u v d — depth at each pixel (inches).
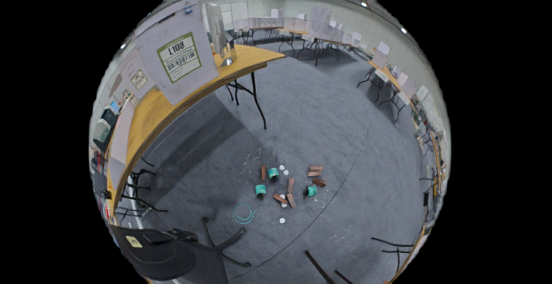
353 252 22.60
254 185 36.79
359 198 33.32
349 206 32.38
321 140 44.57
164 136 45.52
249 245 27.48
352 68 92.38
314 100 55.51
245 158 40.96
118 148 6.53
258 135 45.22
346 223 29.49
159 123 11.59
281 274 21.64
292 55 88.62
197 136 45.11
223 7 68.79
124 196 10.18
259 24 81.30
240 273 21.35
